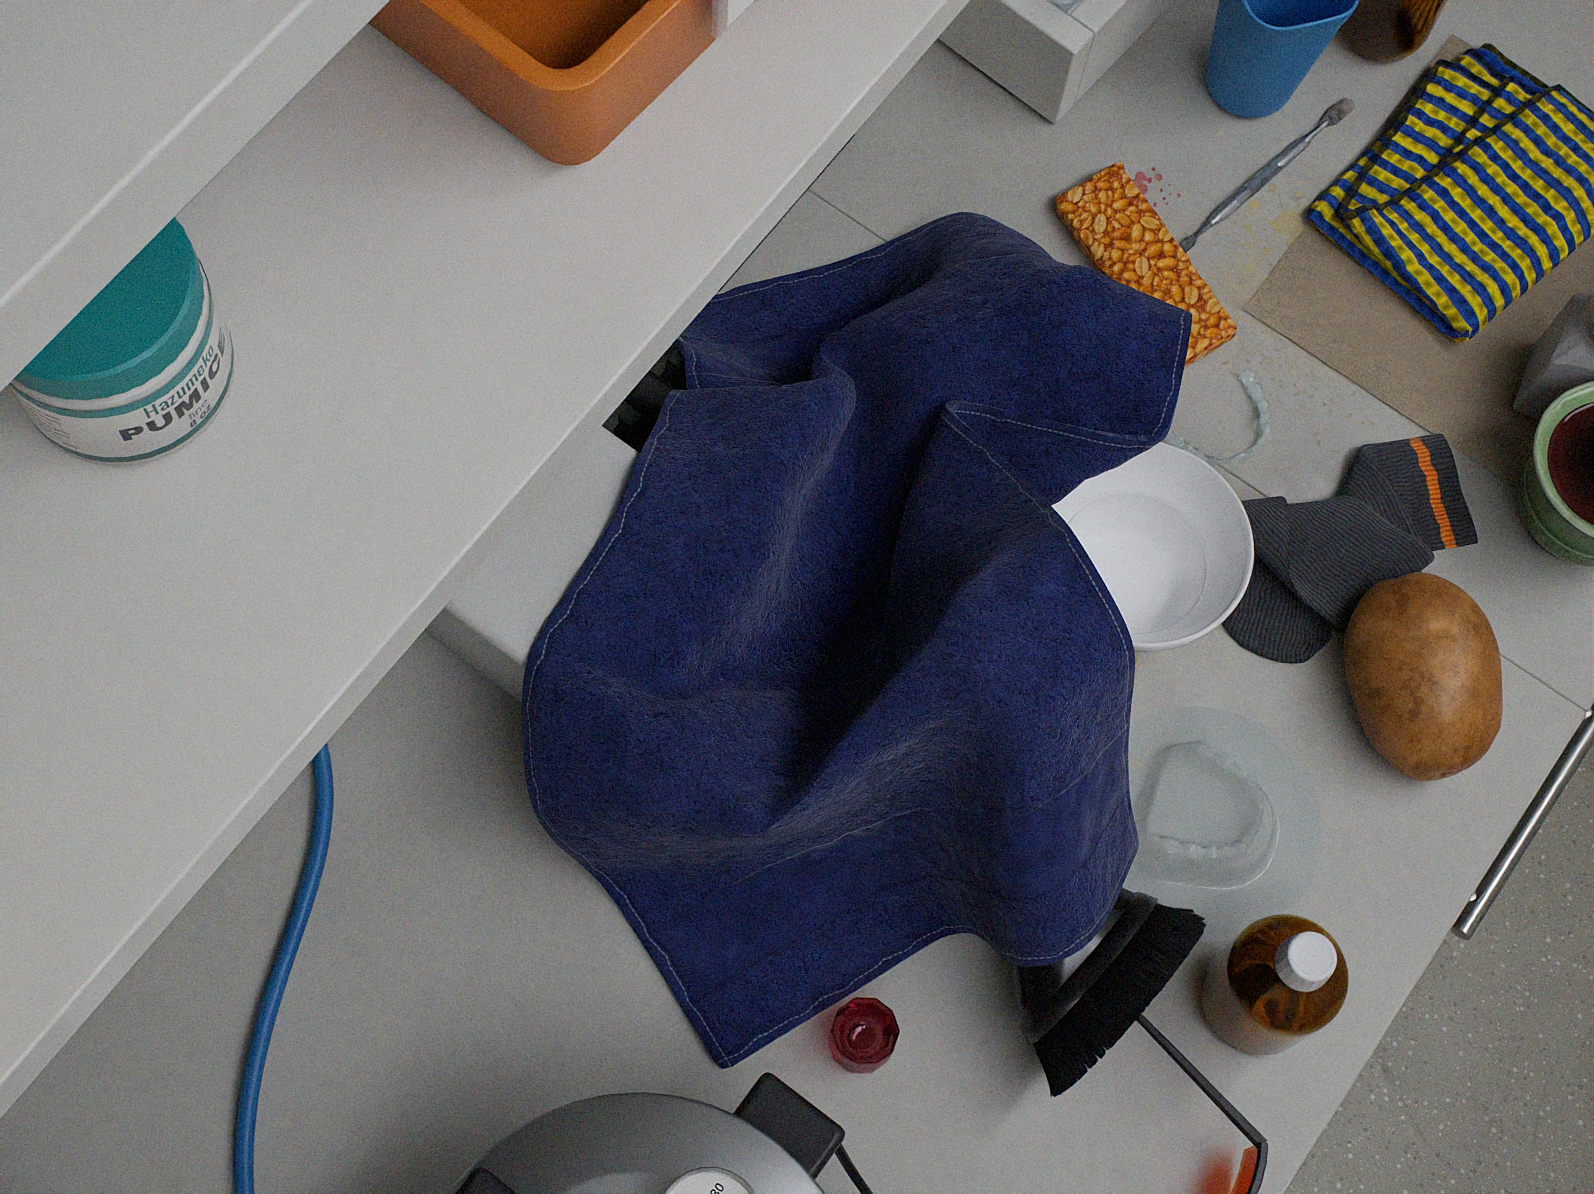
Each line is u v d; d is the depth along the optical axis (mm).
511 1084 1004
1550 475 1068
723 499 1023
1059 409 1044
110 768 568
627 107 627
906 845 1012
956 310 1055
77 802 564
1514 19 1244
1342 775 1074
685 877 1030
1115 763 963
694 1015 1014
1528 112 1196
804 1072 1011
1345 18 1122
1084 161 1198
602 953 1028
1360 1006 1032
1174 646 1034
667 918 1030
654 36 607
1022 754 918
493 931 1029
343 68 649
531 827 1048
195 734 572
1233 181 1197
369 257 626
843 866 1028
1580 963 1923
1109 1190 997
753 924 1029
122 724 572
